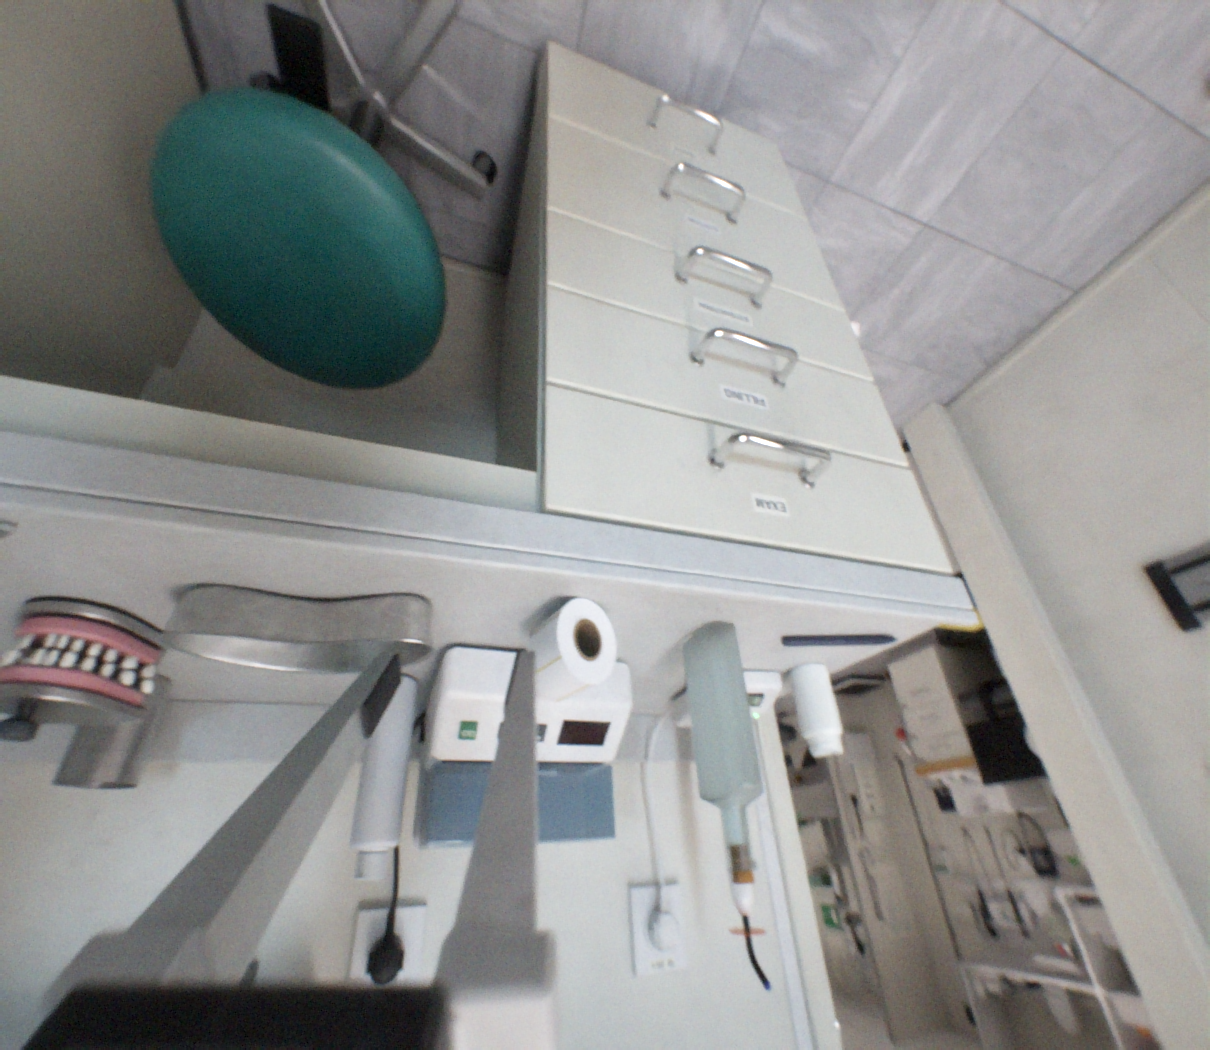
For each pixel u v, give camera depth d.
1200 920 0.975
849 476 0.503
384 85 0.776
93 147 0.585
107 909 0.510
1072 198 1.085
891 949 3.638
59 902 0.502
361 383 0.726
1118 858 1.044
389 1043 0.075
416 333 0.659
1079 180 1.055
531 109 0.910
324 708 0.636
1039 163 1.024
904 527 0.495
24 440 0.269
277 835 0.130
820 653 0.561
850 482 0.499
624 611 0.436
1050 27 0.851
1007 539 1.370
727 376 0.511
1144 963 0.992
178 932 0.103
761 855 0.757
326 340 0.656
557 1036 0.102
